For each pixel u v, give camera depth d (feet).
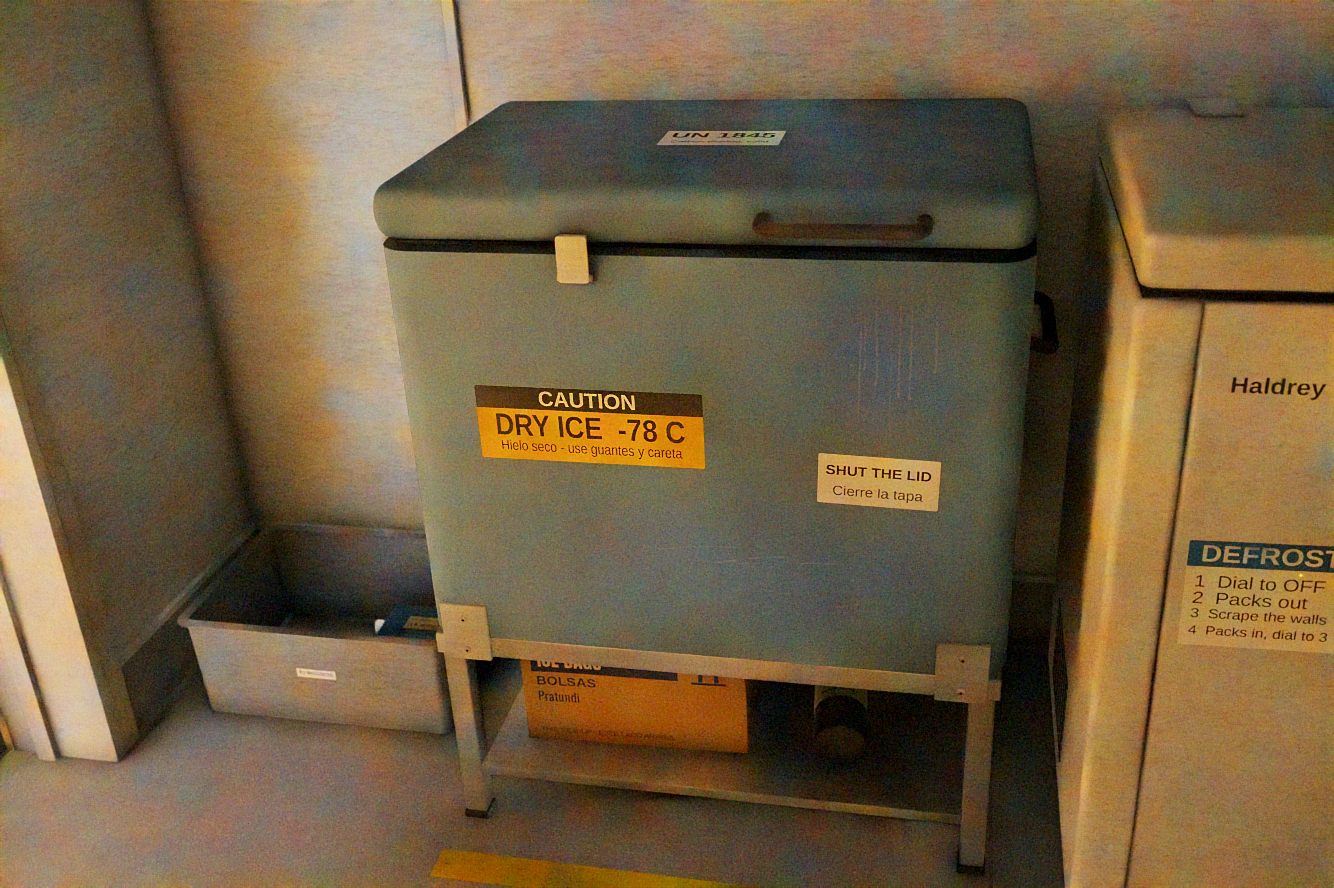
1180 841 4.700
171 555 6.760
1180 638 4.346
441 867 5.608
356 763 6.253
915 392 4.519
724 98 5.929
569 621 5.254
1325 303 3.800
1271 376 3.907
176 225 6.661
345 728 6.497
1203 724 4.471
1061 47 5.539
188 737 6.493
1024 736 6.192
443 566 5.272
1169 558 4.260
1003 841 5.585
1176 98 5.531
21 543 5.858
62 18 5.751
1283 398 3.928
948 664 4.957
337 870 5.623
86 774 6.277
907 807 5.373
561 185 4.527
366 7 6.093
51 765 6.350
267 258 6.779
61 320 5.842
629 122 5.334
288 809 5.985
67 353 5.892
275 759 6.308
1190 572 4.236
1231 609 4.262
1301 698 4.350
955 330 4.393
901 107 5.338
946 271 4.312
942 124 5.036
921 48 5.658
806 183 4.373
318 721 6.548
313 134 6.425
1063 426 6.268
